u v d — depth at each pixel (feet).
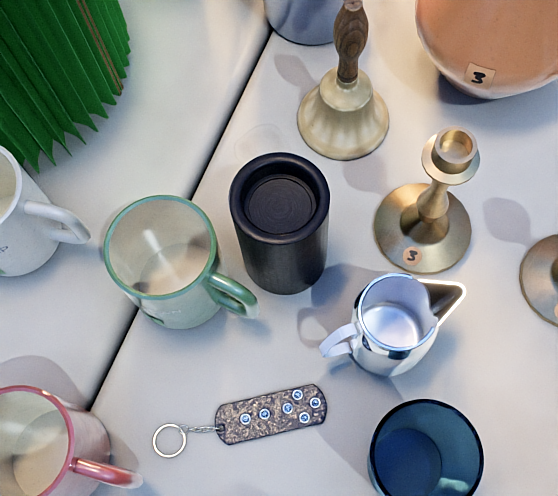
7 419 1.679
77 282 1.936
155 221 1.785
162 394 1.841
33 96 1.833
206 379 1.853
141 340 1.886
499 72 1.825
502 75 1.831
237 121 2.095
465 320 1.905
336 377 1.856
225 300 1.828
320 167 2.047
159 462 1.787
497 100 2.117
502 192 2.023
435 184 1.676
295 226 1.627
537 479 1.776
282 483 1.772
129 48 2.135
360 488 1.768
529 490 1.768
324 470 1.782
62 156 2.056
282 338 1.888
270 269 1.723
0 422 1.658
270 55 2.166
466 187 2.028
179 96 2.120
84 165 2.047
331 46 2.176
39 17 1.684
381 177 2.037
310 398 1.826
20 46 1.656
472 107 2.110
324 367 1.864
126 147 2.066
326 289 1.931
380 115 2.048
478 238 1.979
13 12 1.614
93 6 1.824
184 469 1.782
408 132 2.083
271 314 1.909
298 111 2.090
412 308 1.866
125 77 2.127
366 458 1.791
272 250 1.587
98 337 1.888
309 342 1.885
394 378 1.855
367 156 2.058
